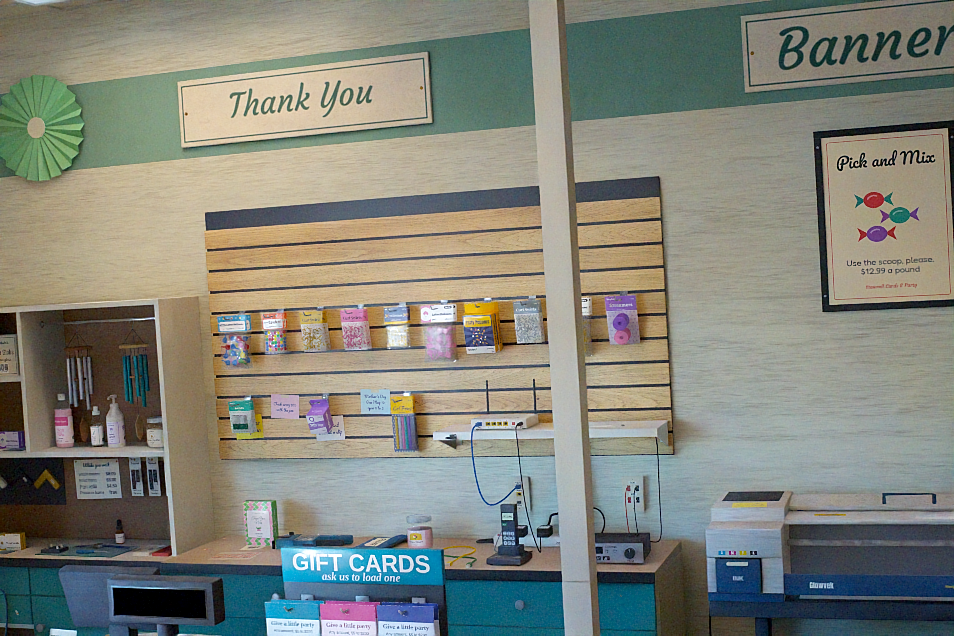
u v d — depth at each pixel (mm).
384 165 4571
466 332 4369
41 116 4975
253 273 4732
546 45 2587
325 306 4663
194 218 4822
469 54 4450
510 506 4134
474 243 4459
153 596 2346
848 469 4128
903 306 4034
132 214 4905
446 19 4469
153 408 4912
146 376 4760
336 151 4626
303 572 2310
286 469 4759
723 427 4247
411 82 4509
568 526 2628
